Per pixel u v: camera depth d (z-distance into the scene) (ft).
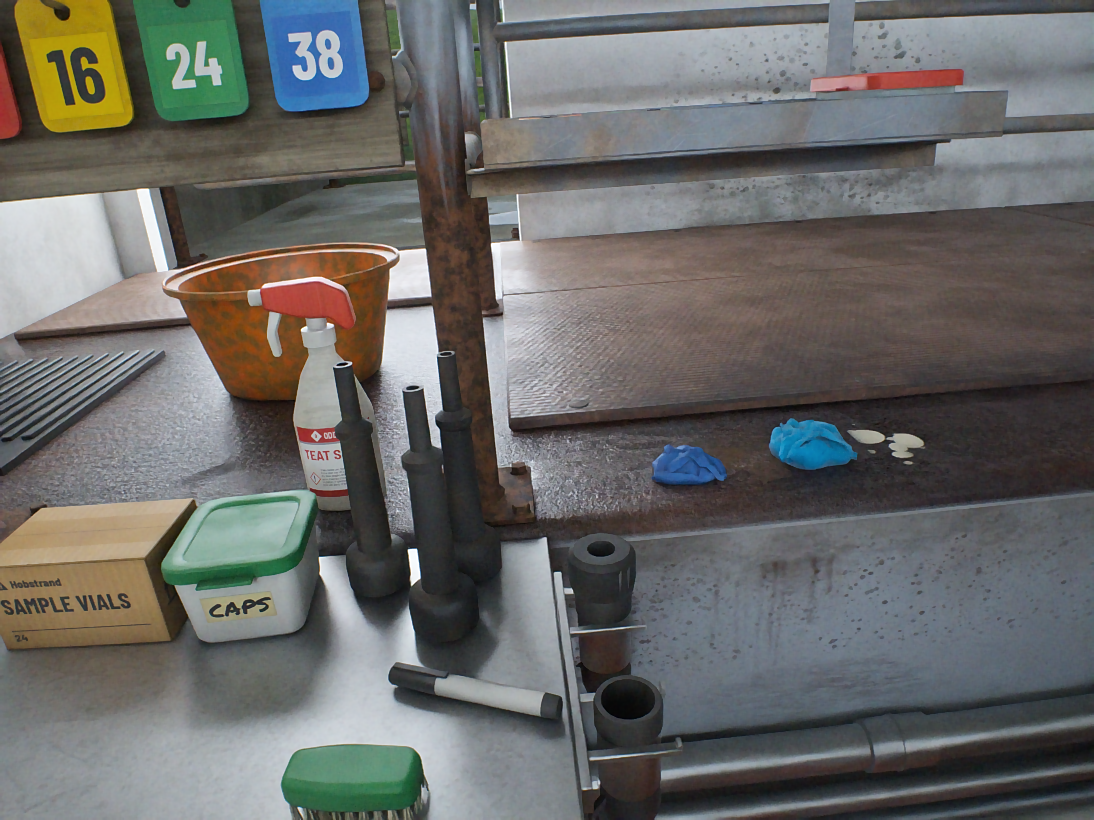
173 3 1.809
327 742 1.675
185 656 1.981
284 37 1.868
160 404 3.756
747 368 3.494
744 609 2.596
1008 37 6.823
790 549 2.512
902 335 3.795
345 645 1.986
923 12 4.480
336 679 1.866
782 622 2.629
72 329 5.219
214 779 1.594
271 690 1.842
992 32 6.799
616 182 2.201
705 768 2.637
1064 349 3.450
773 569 2.539
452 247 2.212
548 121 1.876
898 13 4.474
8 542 2.055
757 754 2.654
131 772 1.622
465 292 2.272
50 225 6.017
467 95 4.492
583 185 2.199
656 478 2.637
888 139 1.941
